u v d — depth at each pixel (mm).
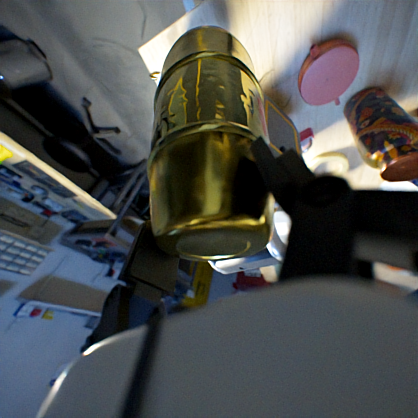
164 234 79
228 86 102
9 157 1064
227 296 3288
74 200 1328
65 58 1269
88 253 1949
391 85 374
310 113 440
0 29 1225
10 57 1153
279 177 51
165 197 79
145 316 86
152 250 100
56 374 1666
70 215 1481
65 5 1051
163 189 81
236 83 107
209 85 100
